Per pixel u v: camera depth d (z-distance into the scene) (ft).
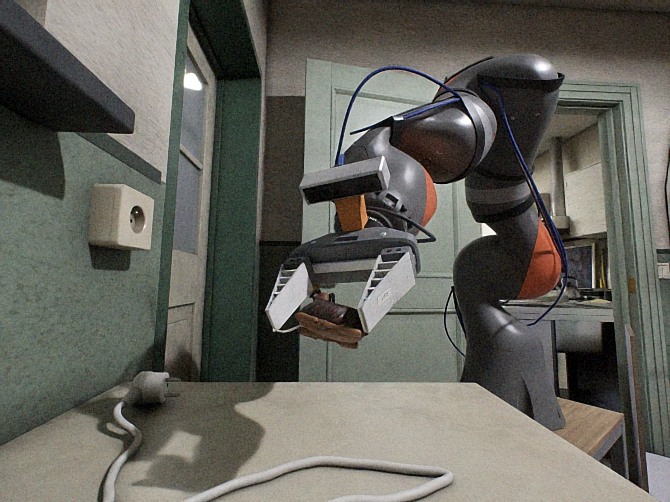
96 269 1.383
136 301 1.696
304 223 4.447
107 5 1.420
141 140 1.712
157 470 0.850
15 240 1.010
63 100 0.927
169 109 2.023
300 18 5.656
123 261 1.575
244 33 4.209
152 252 1.850
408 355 4.599
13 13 0.686
